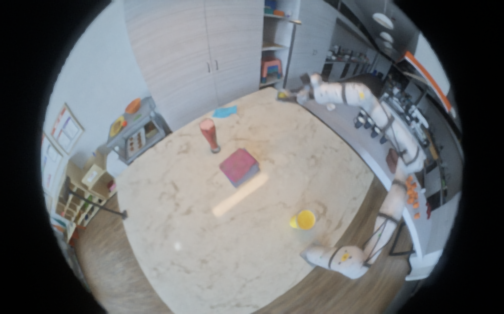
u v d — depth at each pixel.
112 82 0.694
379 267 0.830
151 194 0.620
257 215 0.601
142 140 1.261
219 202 0.628
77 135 0.534
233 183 0.665
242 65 1.175
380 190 1.506
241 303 0.360
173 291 0.349
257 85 1.544
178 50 0.675
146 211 0.565
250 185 0.677
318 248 0.436
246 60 1.148
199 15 0.507
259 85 1.630
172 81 0.856
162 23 0.396
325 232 0.547
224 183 0.679
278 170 0.722
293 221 0.511
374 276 0.769
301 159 0.761
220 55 0.943
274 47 1.238
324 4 0.695
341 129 1.110
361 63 3.334
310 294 0.865
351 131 1.074
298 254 0.499
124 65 0.685
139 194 0.610
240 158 0.713
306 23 0.996
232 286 0.413
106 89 0.676
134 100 1.013
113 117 0.980
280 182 0.688
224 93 1.338
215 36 0.754
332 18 0.982
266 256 0.500
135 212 0.550
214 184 0.674
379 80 5.528
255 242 0.535
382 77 5.397
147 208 0.575
